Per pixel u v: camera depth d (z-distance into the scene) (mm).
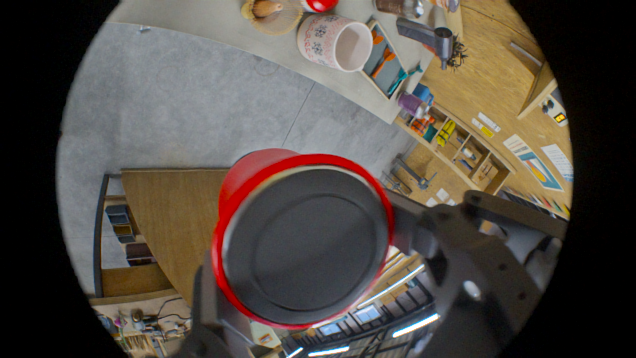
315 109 1602
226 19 180
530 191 1034
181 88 814
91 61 311
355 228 59
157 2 101
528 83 306
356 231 59
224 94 1024
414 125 1957
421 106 519
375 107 551
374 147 2906
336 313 61
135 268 548
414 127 1960
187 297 576
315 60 279
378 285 4678
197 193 1075
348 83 413
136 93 633
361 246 61
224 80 959
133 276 512
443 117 2026
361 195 59
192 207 973
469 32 387
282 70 1150
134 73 558
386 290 3931
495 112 744
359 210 59
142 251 970
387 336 3761
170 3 115
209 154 1247
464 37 439
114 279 422
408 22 314
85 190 602
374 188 63
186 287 610
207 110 1020
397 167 4434
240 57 916
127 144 750
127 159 797
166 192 926
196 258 755
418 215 57
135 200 737
